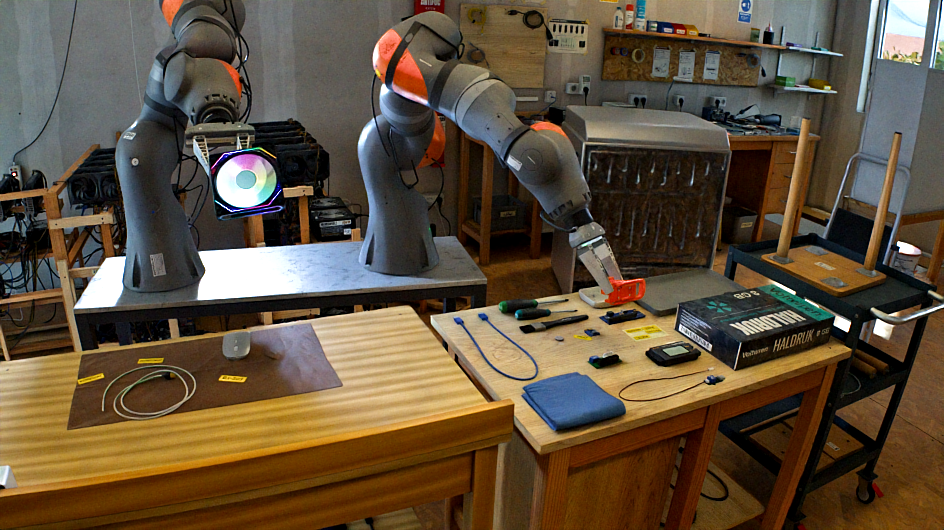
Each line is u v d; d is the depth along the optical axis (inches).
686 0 166.68
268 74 130.50
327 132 140.46
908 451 86.10
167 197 62.93
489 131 50.51
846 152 199.19
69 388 43.25
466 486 43.90
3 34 104.36
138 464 36.44
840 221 115.65
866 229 110.40
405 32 52.84
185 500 33.85
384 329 55.17
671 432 50.23
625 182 119.68
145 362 47.54
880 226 67.14
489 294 135.97
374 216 71.64
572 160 50.32
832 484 80.08
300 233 103.70
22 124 112.07
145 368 46.78
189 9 53.44
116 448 37.60
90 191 88.16
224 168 42.18
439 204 155.61
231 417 41.95
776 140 163.00
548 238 171.26
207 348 50.34
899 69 101.15
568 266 128.38
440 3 138.41
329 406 44.00
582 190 50.41
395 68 52.33
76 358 47.26
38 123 113.49
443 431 39.70
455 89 51.70
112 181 88.75
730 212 178.33
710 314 57.51
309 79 134.54
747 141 160.59
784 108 196.85
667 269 127.04
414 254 72.01
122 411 41.31
